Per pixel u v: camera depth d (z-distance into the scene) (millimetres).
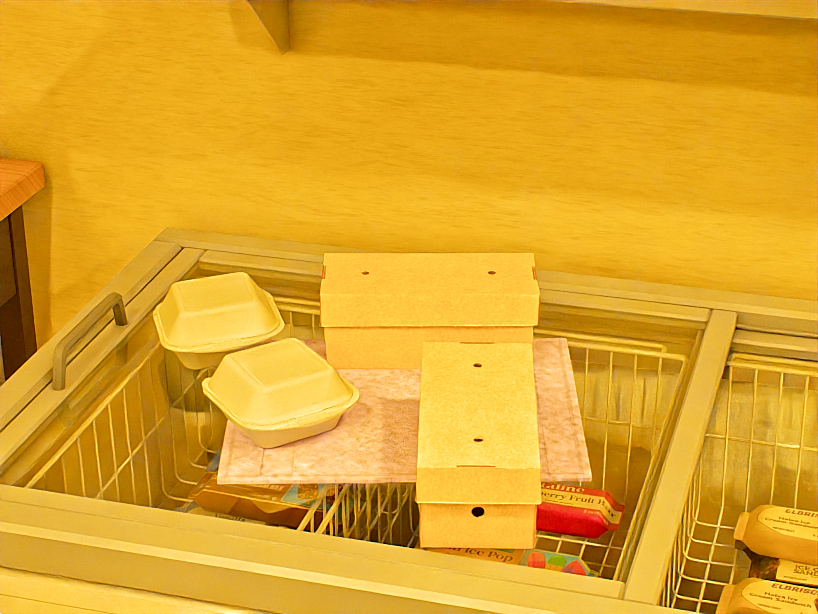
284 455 1759
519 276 1920
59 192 2339
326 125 2190
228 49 2184
